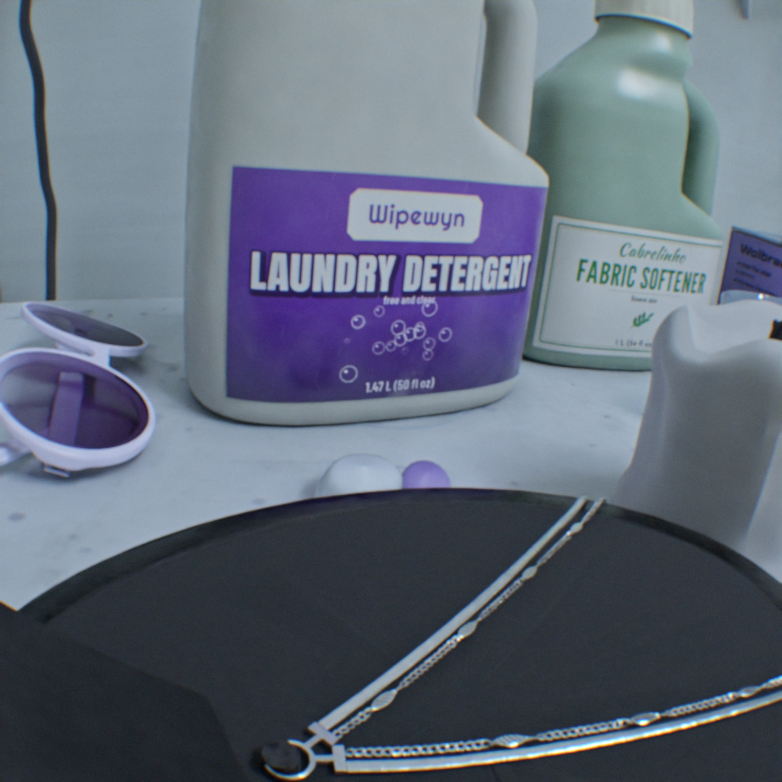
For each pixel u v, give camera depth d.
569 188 0.313
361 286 0.234
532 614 0.124
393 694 0.100
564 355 0.343
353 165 0.216
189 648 0.105
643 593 0.133
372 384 0.251
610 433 0.274
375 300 0.238
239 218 0.216
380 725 0.095
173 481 0.205
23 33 0.267
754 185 0.683
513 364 0.286
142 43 0.445
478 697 0.103
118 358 0.300
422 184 0.228
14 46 0.405
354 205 0.221
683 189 0.352
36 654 0.072
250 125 0.205
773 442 0.146
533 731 0.096
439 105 0.219
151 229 0.508
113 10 0.425
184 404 0.260
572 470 0.239
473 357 0.267
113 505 0.188
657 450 0.178
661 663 0.112
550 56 0.552
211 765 0.077
